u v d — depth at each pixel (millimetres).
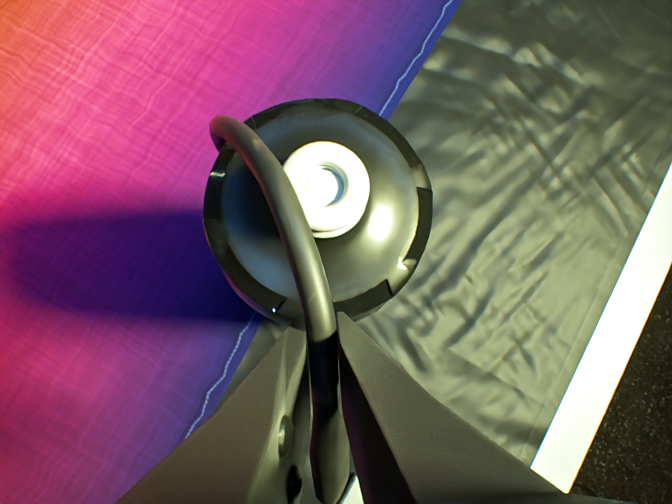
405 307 314
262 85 331
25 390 292
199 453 60
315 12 342
